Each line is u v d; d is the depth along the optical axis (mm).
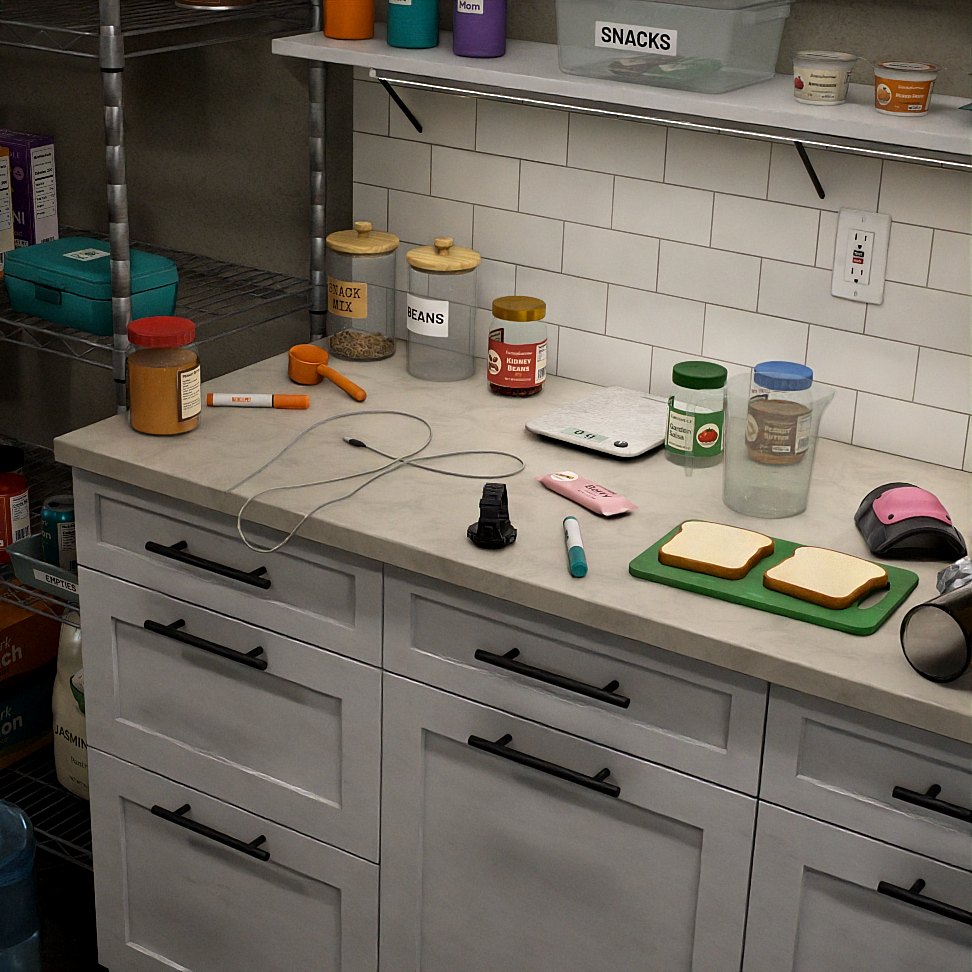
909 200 2297
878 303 2354
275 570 2263
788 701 1901
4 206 2758
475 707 2138
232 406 2499
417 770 2218
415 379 2629
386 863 2294
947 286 2302
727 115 2143
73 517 2712
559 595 1992
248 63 2820
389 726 2223
